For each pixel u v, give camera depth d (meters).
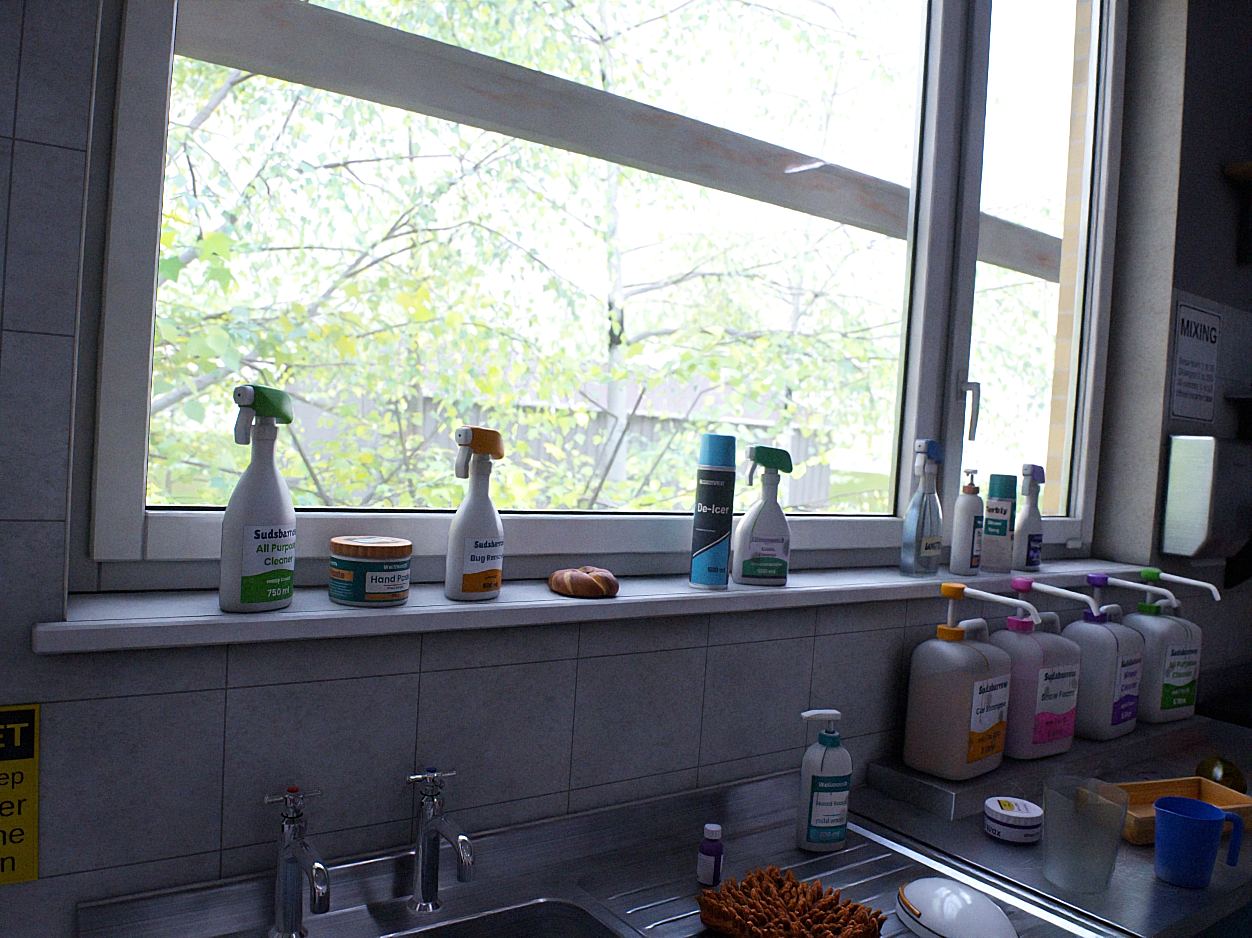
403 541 1.313
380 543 1.279
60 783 1.052
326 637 1.191
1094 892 1.419
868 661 1.822
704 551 1.598
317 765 1.223
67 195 1.018
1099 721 2.039
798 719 1.723
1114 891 1.425
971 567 2.007
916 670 1.794
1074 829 1.668
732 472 1.601
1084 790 1.720
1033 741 1.881
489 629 1.353
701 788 1.591
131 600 1.183
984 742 1.770
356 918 1.218
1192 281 2.471
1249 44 2.599
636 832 1.506
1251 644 2.854
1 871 1.018
